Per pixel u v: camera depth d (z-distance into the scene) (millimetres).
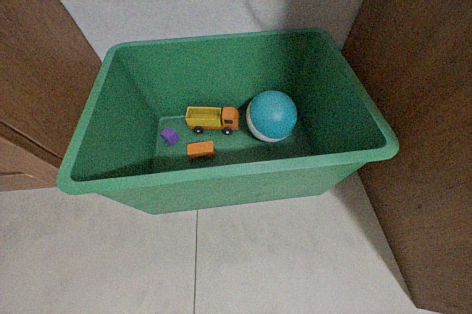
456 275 259
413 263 323
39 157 293
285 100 410
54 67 329
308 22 431
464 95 234
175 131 480
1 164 309
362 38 402
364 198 423
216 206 404
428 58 273
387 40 340
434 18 261
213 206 401
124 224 402
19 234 395
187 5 386
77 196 435
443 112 259
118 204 424
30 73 288
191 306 331
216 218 406
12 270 362
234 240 383
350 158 244
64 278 355
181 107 520
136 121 416
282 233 389
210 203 378
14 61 268
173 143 494
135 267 362
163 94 480
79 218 410
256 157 473
